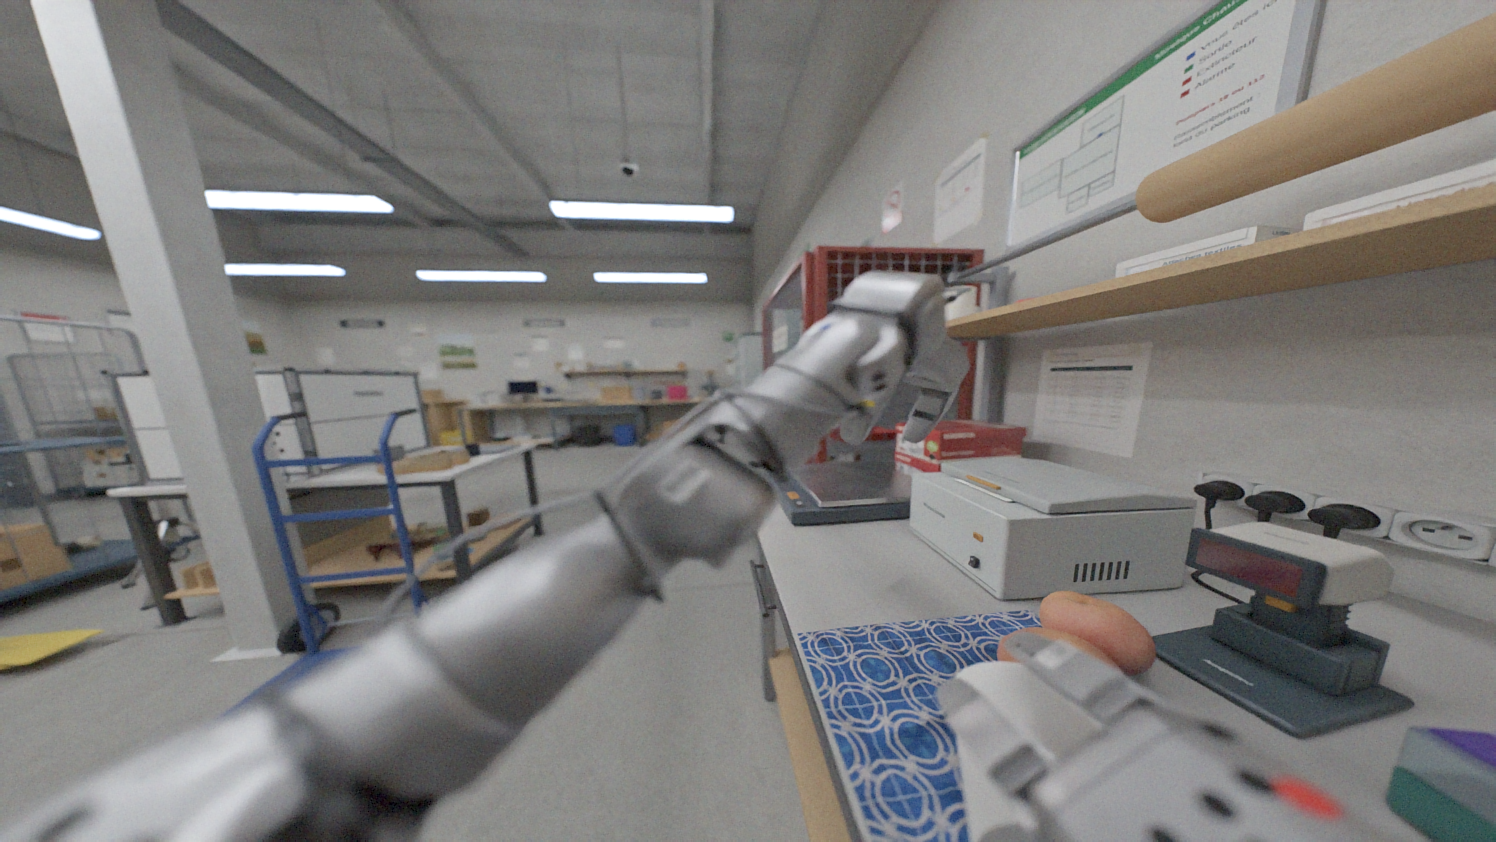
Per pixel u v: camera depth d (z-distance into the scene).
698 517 0.151
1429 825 0.197
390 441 1.779
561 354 5.354
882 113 1.494
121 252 1.029
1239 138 0.399
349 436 1.578
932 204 1.210
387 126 3.086
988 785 0.180
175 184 1.071
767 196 3.972
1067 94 0.758
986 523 0.429
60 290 3.127
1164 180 0.461
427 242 4.787
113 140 0.987
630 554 0.144
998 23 0.916
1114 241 0.688
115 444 3.162
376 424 1.709
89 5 0.937
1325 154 0.356
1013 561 0.406
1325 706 0.271
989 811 0.171
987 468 0.544
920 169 1.264
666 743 0.911
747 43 2.403
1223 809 0.101
